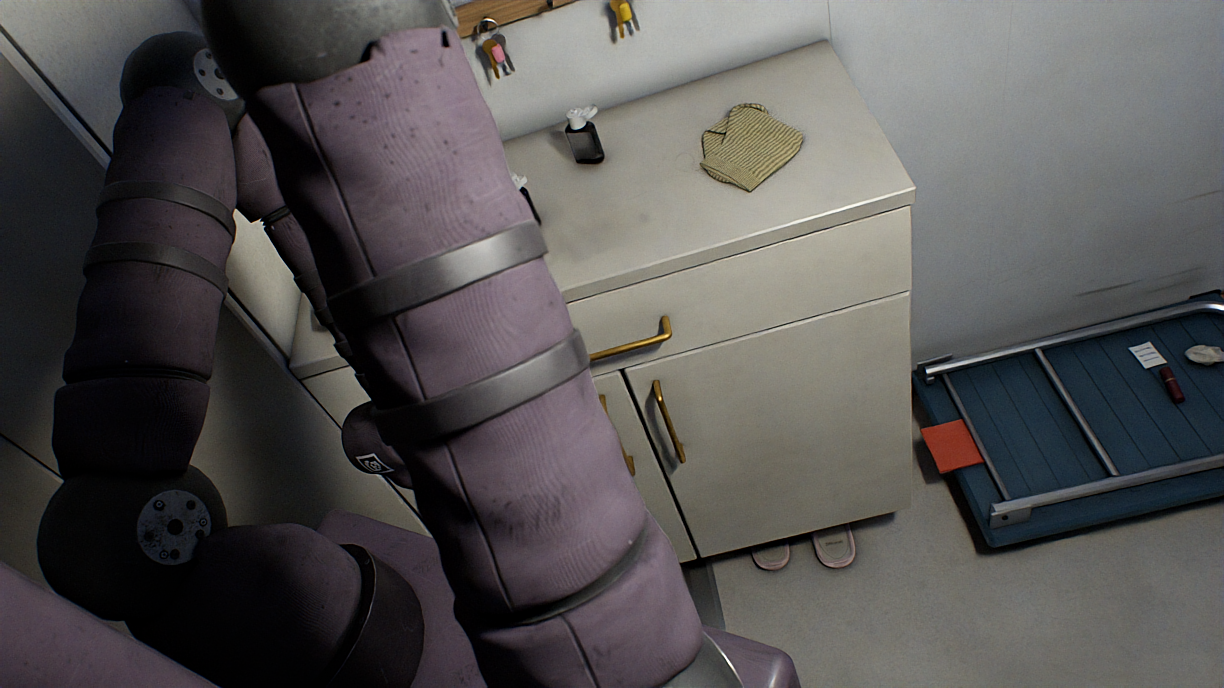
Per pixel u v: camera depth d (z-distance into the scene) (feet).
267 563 1.994
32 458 3.851
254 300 3.484
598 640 1.139
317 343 3.640
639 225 3.553
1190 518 5.073
